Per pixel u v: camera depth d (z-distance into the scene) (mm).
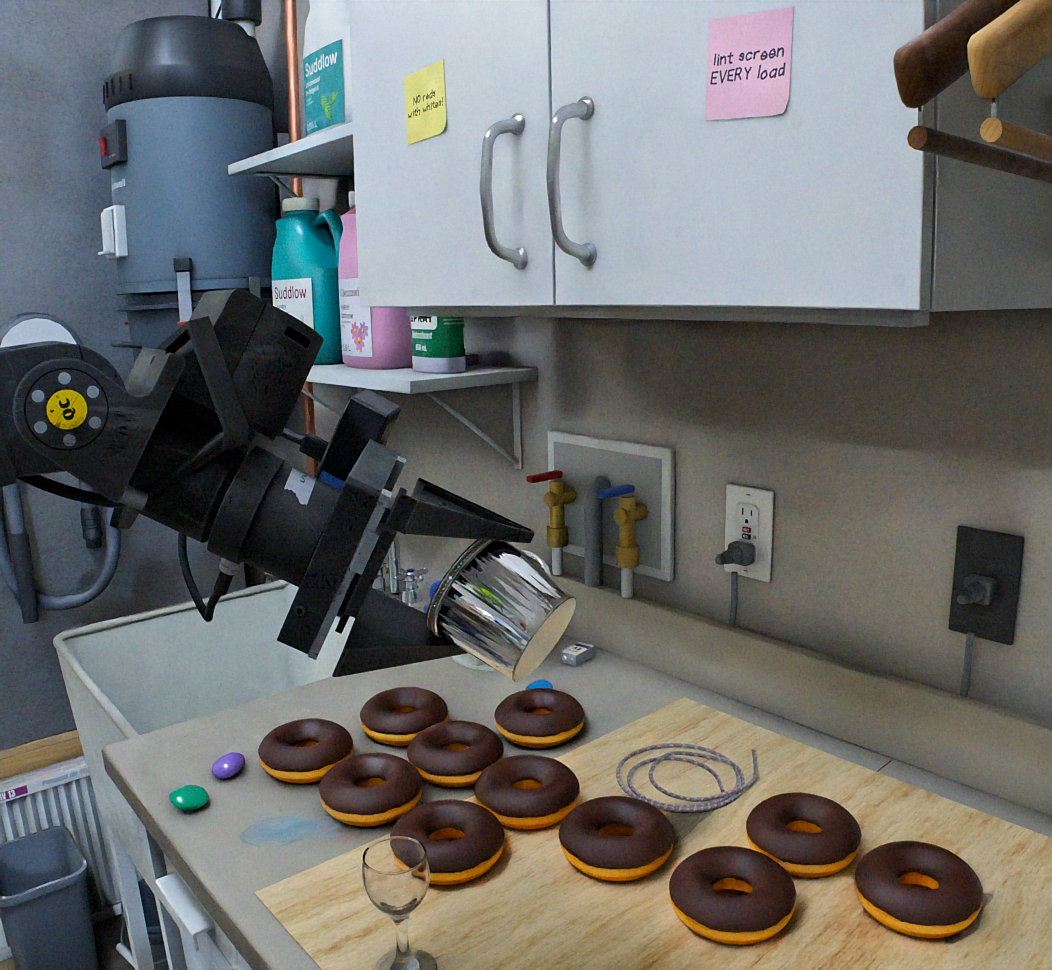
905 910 654
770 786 898
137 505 412
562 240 764
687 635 1143
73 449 390
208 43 1588
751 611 1114
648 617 1192
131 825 1291
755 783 906
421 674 1200
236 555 448
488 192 818
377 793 840
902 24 544
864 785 889
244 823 849
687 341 1128
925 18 534
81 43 1783
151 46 1561
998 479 853
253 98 1665
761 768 935
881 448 947
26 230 1773
